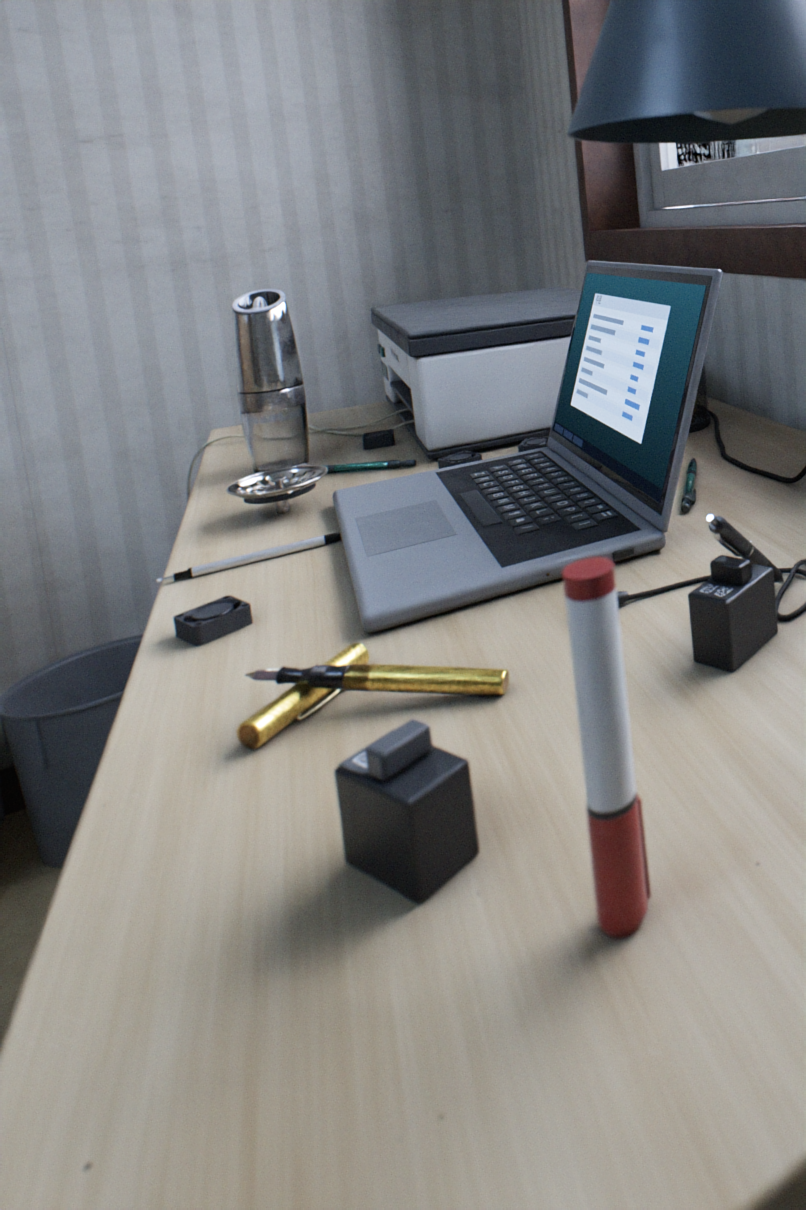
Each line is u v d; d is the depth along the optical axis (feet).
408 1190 0.732
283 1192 0.738
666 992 0.890
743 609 1.517
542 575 1.882
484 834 1.135
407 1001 0.902
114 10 4.813
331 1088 0.820
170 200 5.002
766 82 0.959
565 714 1.397
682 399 2.086
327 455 3.132
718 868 1.050
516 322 3.066
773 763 1.242
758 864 1.053
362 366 5.617
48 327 4.743
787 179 3.834
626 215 5.199
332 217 5.467
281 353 2.918
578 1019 0.868
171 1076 0.846
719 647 1.496
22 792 4.330
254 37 5.176
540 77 5.674
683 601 1.780
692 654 1.564
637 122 1.292
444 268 5.861
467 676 1.452
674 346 2.185
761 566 1.614
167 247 5.008
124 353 4.930
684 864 1.060
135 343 4.955
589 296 2.821
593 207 5.082
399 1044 0.857
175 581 2.054
